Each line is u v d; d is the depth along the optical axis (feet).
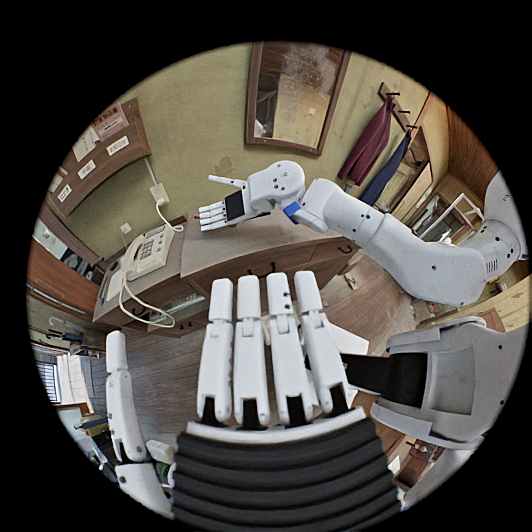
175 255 1.009
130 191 0.454
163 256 0.891
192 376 2.246
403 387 0.361
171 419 1.399
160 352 2.285
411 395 0.284
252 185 0.535
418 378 0.313
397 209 3.281
